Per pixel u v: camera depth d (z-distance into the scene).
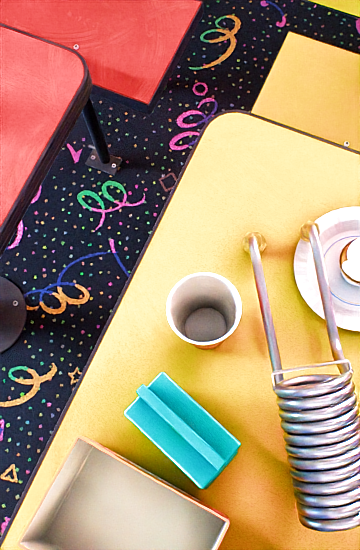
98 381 0.896
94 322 1.689
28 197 1.008
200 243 0.950
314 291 0.907
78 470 0.857
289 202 0.962
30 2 1.454
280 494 0.840
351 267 0.865
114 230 1.764
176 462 0.714
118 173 1.815
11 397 1.642
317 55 1.373
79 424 0.880
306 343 0.897
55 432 0.878
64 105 1.032
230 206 0.965
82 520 0.840
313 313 0.909
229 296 0.840
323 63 1.366
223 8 1.964
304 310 0.911
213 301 0.890
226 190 0.973
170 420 0.700
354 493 0.709
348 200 0.958
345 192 0.962
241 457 0.856
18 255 1.757
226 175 0.980
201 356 0.899
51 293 1.720
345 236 0.940
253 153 0.989
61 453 0.870
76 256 1.747
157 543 0.827
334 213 0.937
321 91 1.346
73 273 1.733
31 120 1.027
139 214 1.775
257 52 1.911
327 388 0.709
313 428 0.710
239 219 0.958
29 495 0.856
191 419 0.727
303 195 0.964
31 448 1.601
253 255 0.842
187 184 0.979
